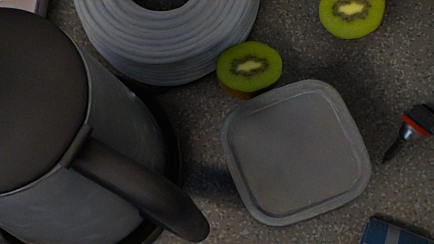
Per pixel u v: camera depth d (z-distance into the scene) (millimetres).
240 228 572
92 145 389
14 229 458
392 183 572
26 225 441
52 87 381
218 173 587
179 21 567
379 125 587
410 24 609
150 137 512
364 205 569
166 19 571
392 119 587
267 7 625
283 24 619
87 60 407
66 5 642
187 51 563
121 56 568
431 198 566
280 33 617
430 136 580
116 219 498
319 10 593
